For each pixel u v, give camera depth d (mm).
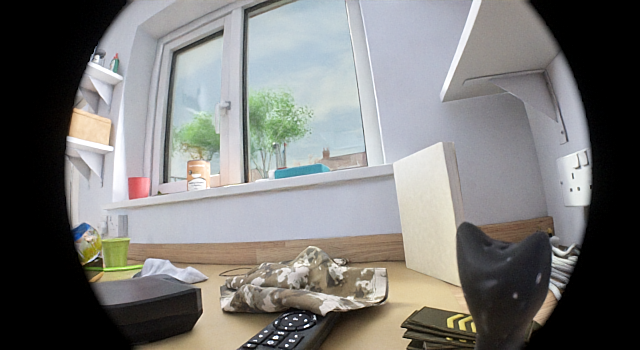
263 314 281
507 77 406
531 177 465
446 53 554
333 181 565
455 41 551
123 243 582
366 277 309
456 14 558
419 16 586
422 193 382
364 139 751
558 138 376
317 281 351
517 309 63
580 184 286
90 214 900
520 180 471
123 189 905
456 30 553
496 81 411
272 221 626
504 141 491
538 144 456
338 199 583
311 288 344
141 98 1030
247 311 282
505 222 463
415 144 548
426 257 377
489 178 491
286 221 614
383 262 506
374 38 614
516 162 478
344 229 568
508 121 493
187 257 670
